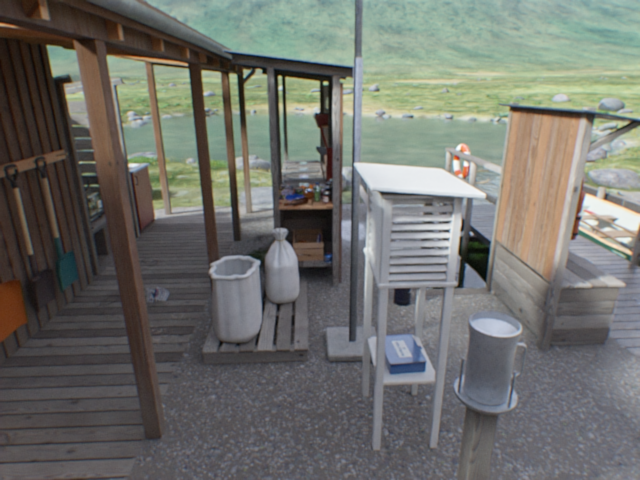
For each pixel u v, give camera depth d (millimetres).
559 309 3207
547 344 3247
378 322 2113
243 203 7545
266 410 2685
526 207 3454
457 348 3310
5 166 3104
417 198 1932
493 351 1439
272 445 2422
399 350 2406
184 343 3394
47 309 3734
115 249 2076
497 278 4046
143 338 2245
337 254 4230
